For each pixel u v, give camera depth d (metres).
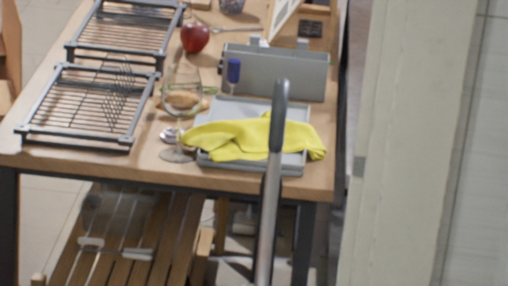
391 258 1.232
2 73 3.783
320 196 2.510
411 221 1.215
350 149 2.595
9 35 3.496
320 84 2.908
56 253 3.713
